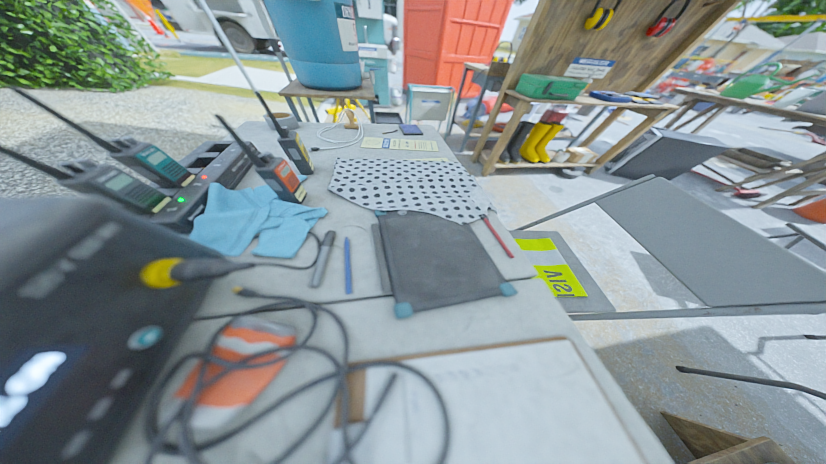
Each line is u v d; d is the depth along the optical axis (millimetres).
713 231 410
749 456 497
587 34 1220
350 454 168
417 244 349
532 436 196
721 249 394
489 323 274
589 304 576
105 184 262
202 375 186
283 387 211
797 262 329
